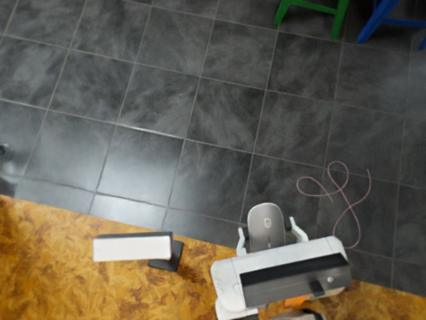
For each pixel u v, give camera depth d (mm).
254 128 1802
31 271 736
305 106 1836
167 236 429
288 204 1702
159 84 1862
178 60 1900
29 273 735
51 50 1906
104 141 1777
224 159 1758
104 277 733
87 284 730
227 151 1769
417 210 1700
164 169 1742
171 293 726
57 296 723
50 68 1879
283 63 1900
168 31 1945
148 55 1906
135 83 1862
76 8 1975
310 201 1707
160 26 1952
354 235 1667
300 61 1903
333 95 1853
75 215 766
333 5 1994
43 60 1891
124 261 741
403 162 1761
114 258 427
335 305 723
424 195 1719
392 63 1903
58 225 760
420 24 1772
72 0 1988
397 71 1891
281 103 1840
